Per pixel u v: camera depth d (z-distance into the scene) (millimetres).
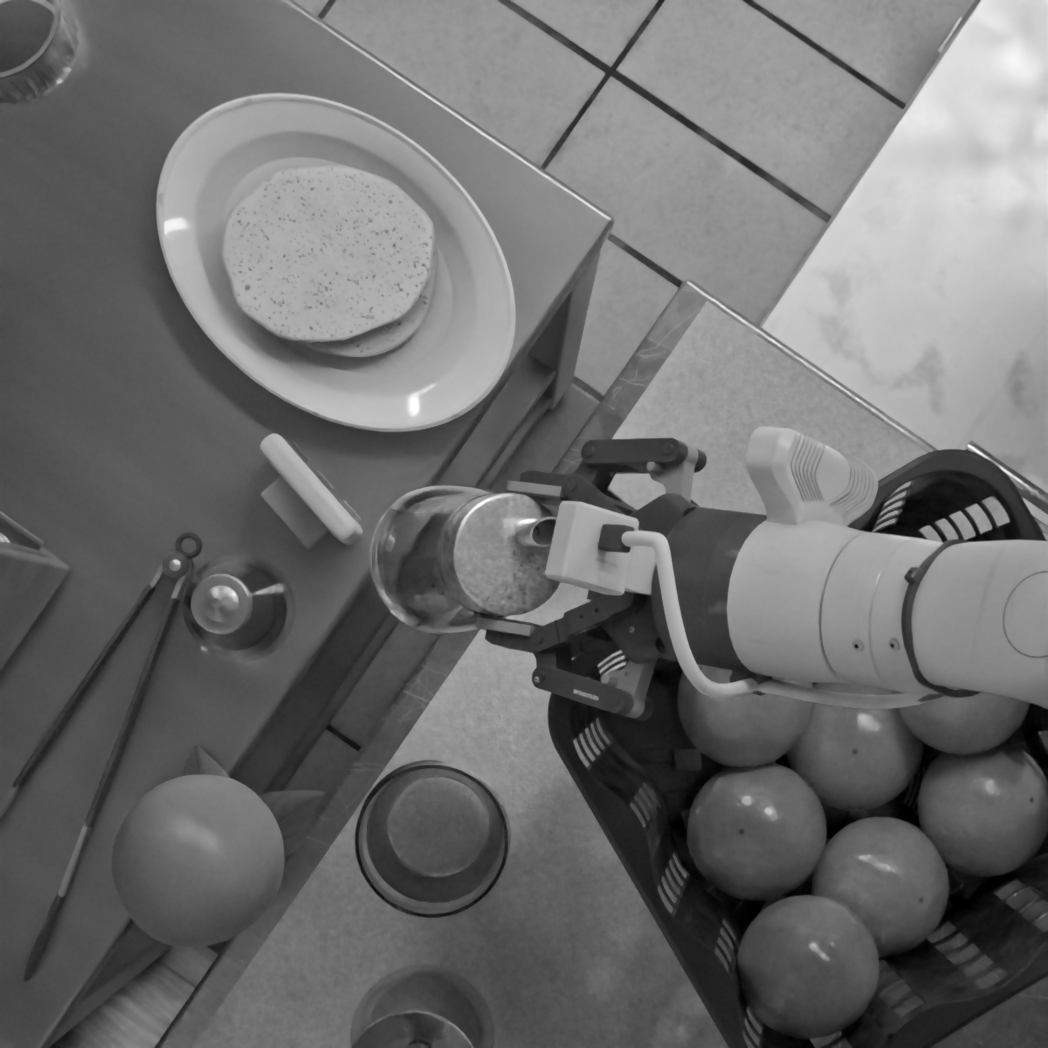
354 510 1599
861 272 1802
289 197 1567
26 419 1601
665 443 1303
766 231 2465
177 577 1567
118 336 1604
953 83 1809
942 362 1798
